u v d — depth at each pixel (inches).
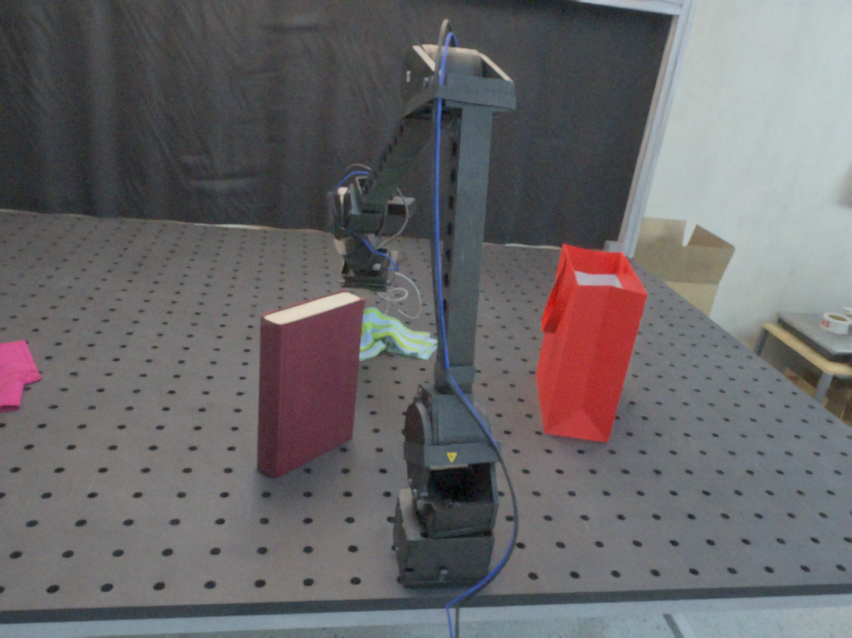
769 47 101.19
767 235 114.27
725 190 109.83
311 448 37.25
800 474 42.20
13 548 29.52
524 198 77.65
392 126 71.91
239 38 66.26
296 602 28.78
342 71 68.59
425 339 51.99
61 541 30.20
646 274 75.45
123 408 40.05
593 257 45.57
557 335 43.33
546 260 75.46
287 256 66.82
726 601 33.60
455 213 27.83
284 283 60.44
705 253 95.46
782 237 114.81
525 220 78.64
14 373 40.84
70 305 51.49
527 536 34.10
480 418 30.01
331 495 35.17
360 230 45.94
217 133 69.29
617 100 74.17
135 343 47.33
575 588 31.28
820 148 109.02
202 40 65.57
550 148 75.32
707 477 40.70
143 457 36.17
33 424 37.64
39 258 59.11
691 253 95.21
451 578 30.36
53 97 65.79
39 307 50.58
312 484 35.79
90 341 46.84
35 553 29.41
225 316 52.93
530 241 79.59
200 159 70.04
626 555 33.69
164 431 38.48
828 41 102.02
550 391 42.99
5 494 32.45
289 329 32.75
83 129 67.20
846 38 102.19
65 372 42.87
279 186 72.60
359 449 39.12
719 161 107.62
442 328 28.20
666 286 72.19
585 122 74.76
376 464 38.02
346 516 33.86
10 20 62.52
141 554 30.06
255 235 71.46
